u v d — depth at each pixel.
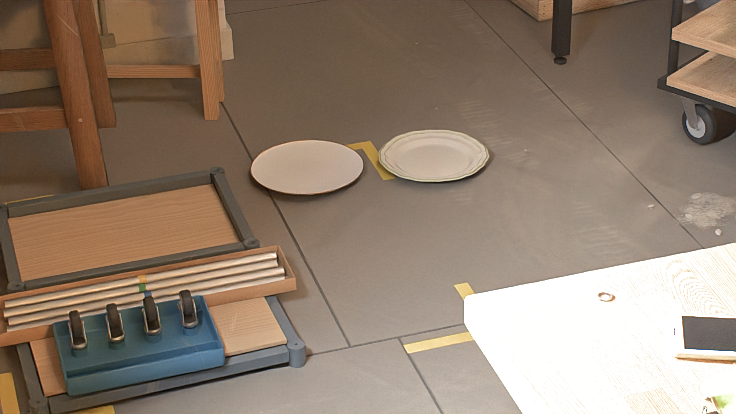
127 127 3.925
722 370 1.649
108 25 4.119
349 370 3.009
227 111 3.992
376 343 3.084
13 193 3.645
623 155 3.734
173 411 2.910
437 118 3.927
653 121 3.884
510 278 3.277
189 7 4.164
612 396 1.615
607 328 1.721
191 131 3.898
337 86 4.102
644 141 3.794
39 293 3.145
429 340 3.088
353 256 3.368
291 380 2.985
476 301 1.774
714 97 3.627
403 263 3.339
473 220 3.488
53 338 3.040
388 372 3.000
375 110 3.974
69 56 3.454
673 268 1.824
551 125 3.879
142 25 4.148
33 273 3.285
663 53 4.231
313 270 3.323
